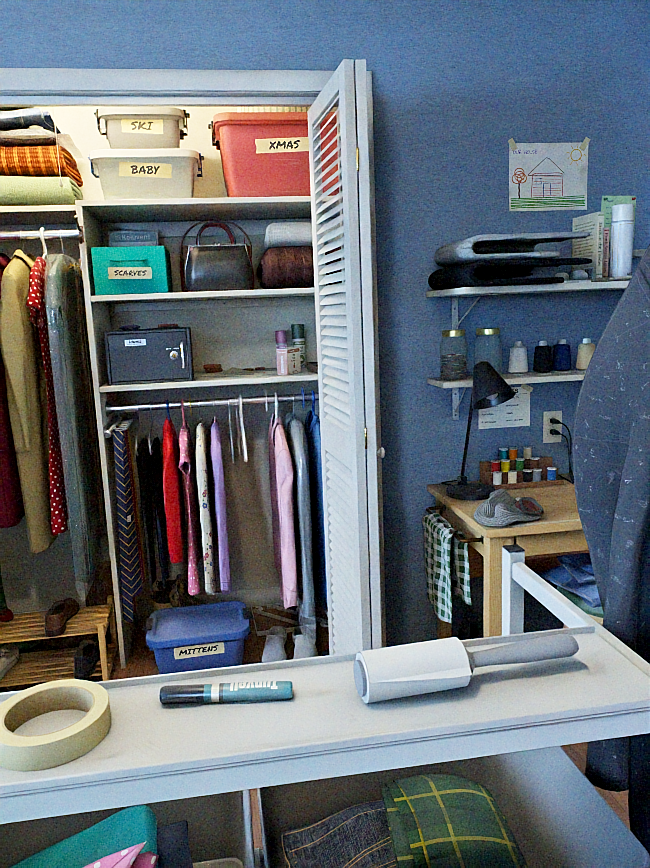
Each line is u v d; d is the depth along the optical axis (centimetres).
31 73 195.9
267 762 57.1
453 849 80.9
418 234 221.8
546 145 223.2
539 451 240.8
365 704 64.1
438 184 220.1
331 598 239.2
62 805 54.9
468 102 217.3
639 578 75.4
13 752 56.4
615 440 80.6
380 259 221.3
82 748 58.2
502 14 214.4
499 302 229.7
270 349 300.4
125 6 198.1
